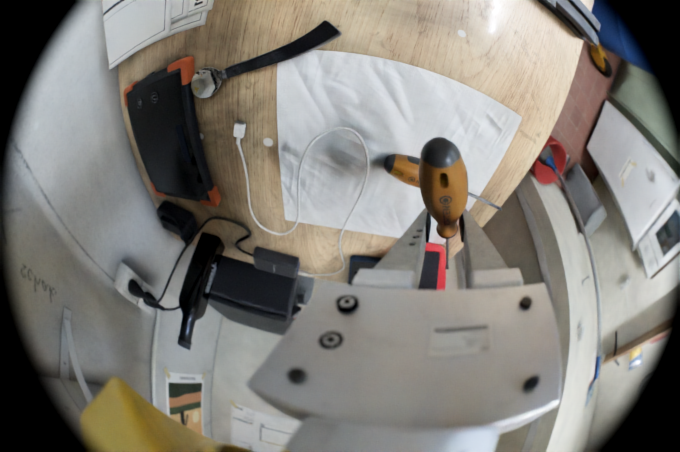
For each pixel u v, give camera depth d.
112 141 0.190
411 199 0.316
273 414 0.762
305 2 0.118
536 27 0.056
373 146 0.256
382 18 0.131
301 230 0.411
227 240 0.481
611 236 0.486
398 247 0.133
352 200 0.332
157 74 0.143
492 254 0.102
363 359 0.061
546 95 0.130
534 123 0.172
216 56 0.161
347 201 0.335
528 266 0.796
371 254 0.450
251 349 0.981
